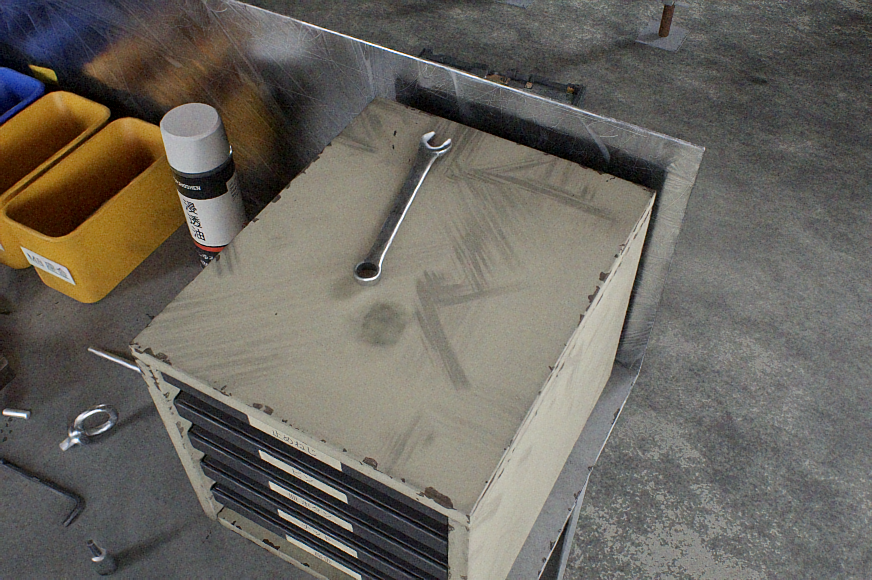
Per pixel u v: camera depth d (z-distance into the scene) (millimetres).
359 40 797
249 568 781
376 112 791
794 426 1874
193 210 933
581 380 738
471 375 595
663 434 1861
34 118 1061
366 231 688
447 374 595
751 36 2892
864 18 2968
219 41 895
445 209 705
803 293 2130
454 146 759
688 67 2772
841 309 2096
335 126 896
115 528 807
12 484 837
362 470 558
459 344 613
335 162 744
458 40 2874
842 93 2680
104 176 1047
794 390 1937
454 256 670
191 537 801
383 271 659
